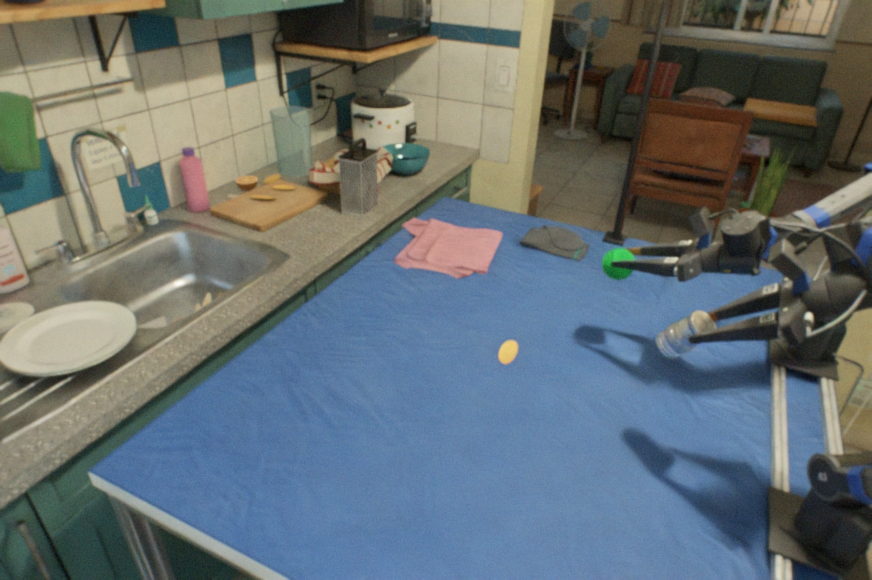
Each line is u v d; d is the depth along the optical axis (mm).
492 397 1126
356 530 867
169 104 1703
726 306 904
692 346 917
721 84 5284
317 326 1304
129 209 1670
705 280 1546
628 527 889
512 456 1001
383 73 2435
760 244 1033
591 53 5817
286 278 1470
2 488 912
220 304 1353
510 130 2307
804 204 4399
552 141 5526
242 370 1166
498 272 1541
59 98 1415
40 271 1446
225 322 1300
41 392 1081
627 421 1084
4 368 1132
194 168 1712
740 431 1072
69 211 1511
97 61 1475
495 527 880
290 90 2076
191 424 1037
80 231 1553
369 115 2210
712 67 5277
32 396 1071
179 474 942
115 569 1221
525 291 1464
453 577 809
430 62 2322
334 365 1190
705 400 1141
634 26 5657
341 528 869
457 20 2198
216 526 864
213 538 847
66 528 1073
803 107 4912
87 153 1512
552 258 1619
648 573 825
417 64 2350
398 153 2197
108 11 1268
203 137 1844
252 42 1929
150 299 1638
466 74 2280
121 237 1568
